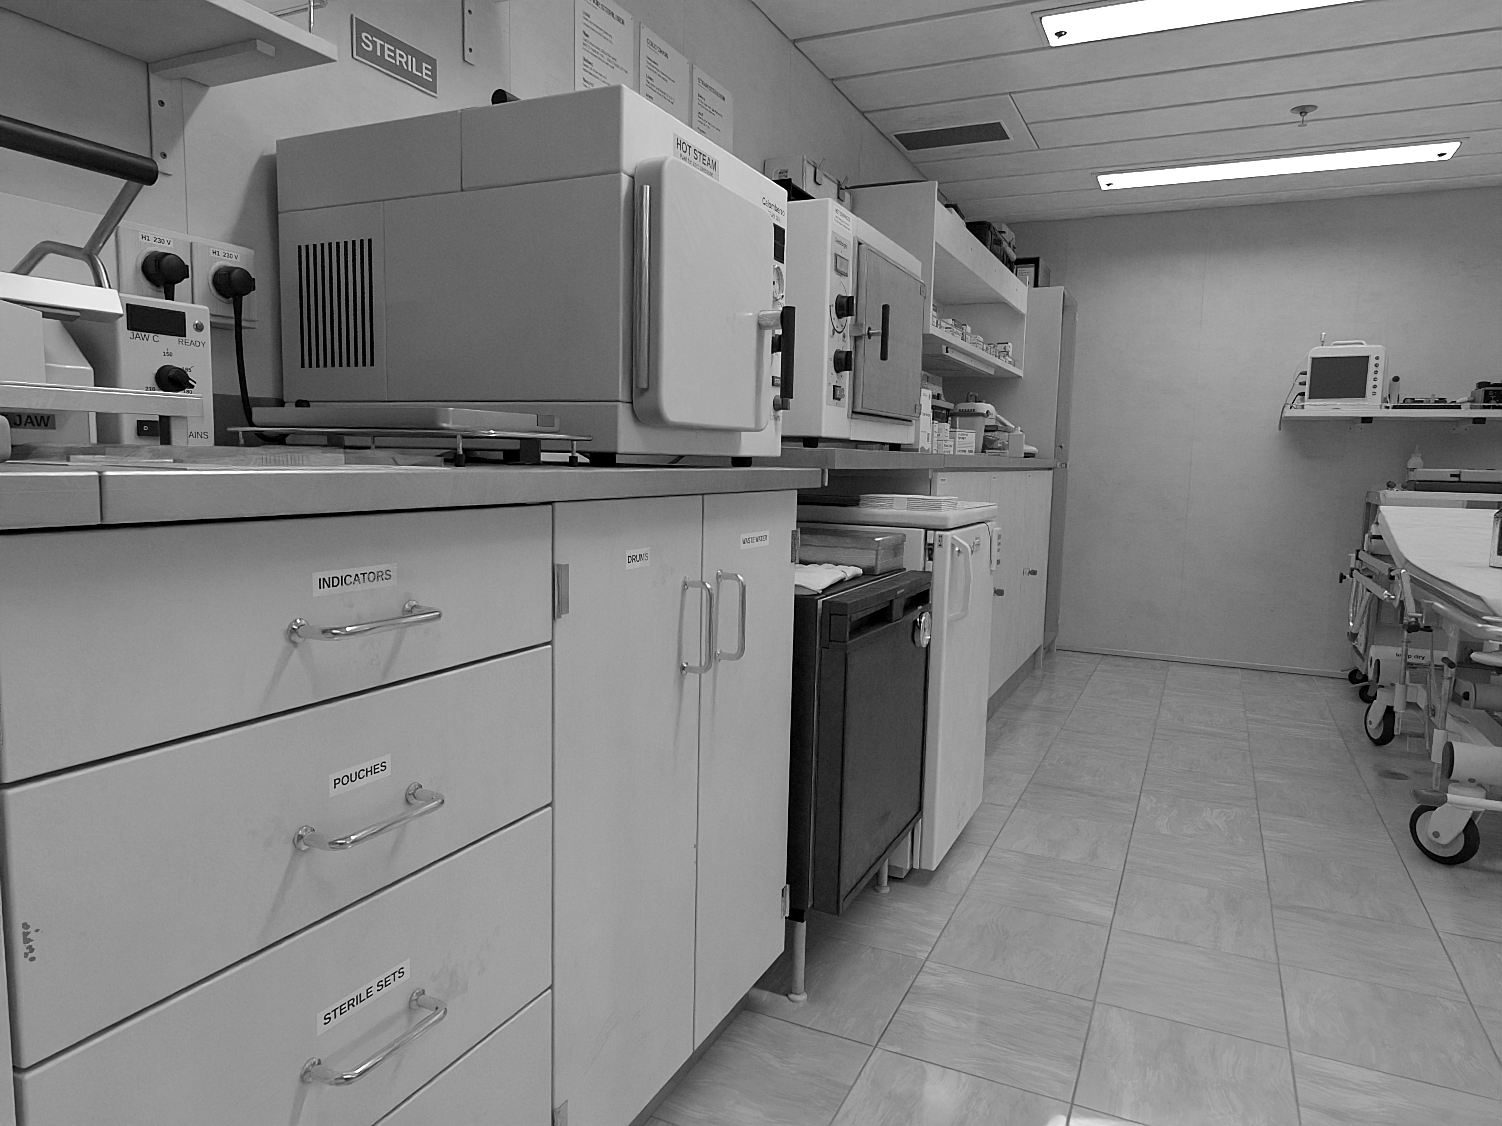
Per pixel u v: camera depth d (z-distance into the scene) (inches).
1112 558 187.56
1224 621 180.23
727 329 48.28
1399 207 163.19
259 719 27.30
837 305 73.18
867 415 81.75
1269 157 145.10
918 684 78.58
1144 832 98.07
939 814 83.27
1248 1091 57.71
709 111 93.45
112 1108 23.86
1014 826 98.84
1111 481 186.38
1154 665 180.27
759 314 51.31
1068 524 190.45
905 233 114.94
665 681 47.28
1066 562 191.26
